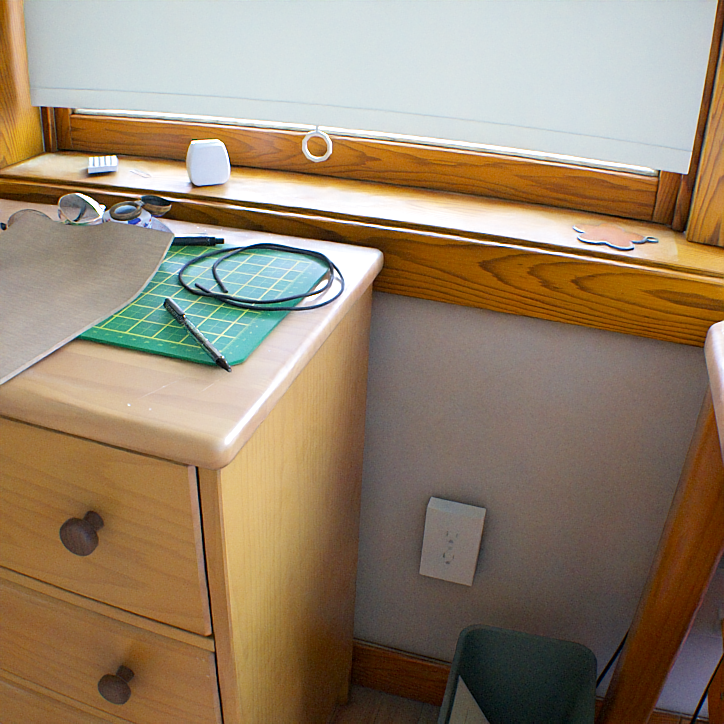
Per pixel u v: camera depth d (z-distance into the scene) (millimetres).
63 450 575
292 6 858
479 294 846
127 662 683
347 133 975
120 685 663
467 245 825
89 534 572
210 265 770
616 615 1014
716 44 768
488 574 1048
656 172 878
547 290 819
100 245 739
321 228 868
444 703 852
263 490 630
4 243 775
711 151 791
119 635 666
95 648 690
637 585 980
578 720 884
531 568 1020
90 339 628
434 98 860
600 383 869
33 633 716
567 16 775
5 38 958
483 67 827
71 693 749
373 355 945
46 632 707
